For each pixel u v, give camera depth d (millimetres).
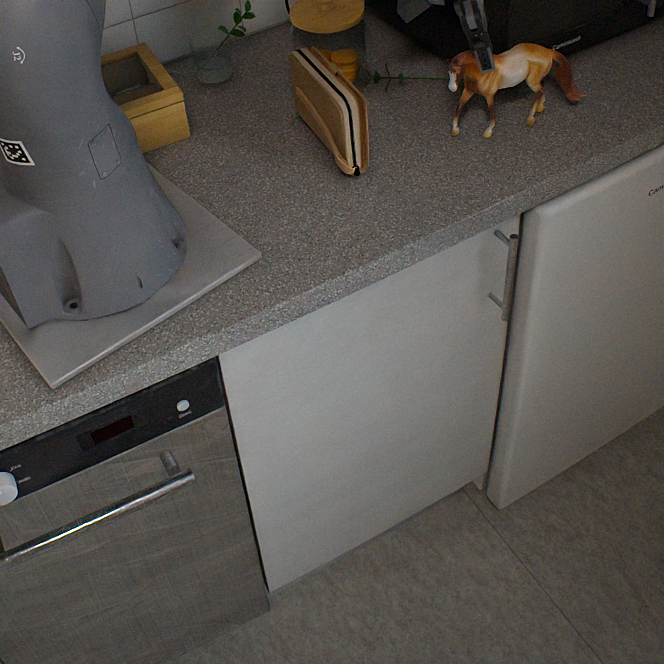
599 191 1240
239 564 1375
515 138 1241
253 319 1029
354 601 1617
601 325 1464
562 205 1216
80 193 965
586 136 1227
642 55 1383
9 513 1054
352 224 1134
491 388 1473
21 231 978
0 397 962
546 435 1595
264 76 1451
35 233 987
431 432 1455
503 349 1421
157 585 1298
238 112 1373
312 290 1050
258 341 1116
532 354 1396
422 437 1449
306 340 1161
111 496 1128
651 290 1491
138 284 1043
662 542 1620
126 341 1006
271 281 1067
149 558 1247
